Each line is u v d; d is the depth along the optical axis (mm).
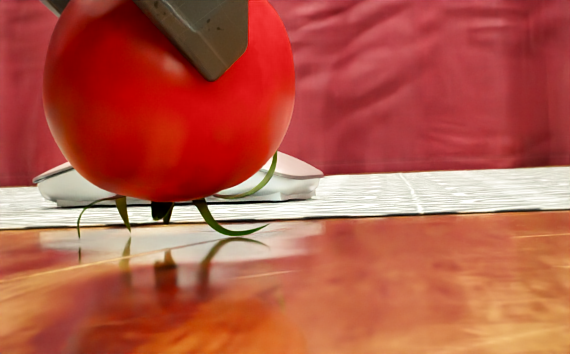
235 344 176
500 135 1254
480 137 1261
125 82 375
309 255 319
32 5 1290
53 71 387
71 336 190
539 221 417
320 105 1278
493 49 1255
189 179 382
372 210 509
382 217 475
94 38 378
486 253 305
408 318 196
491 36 1255
